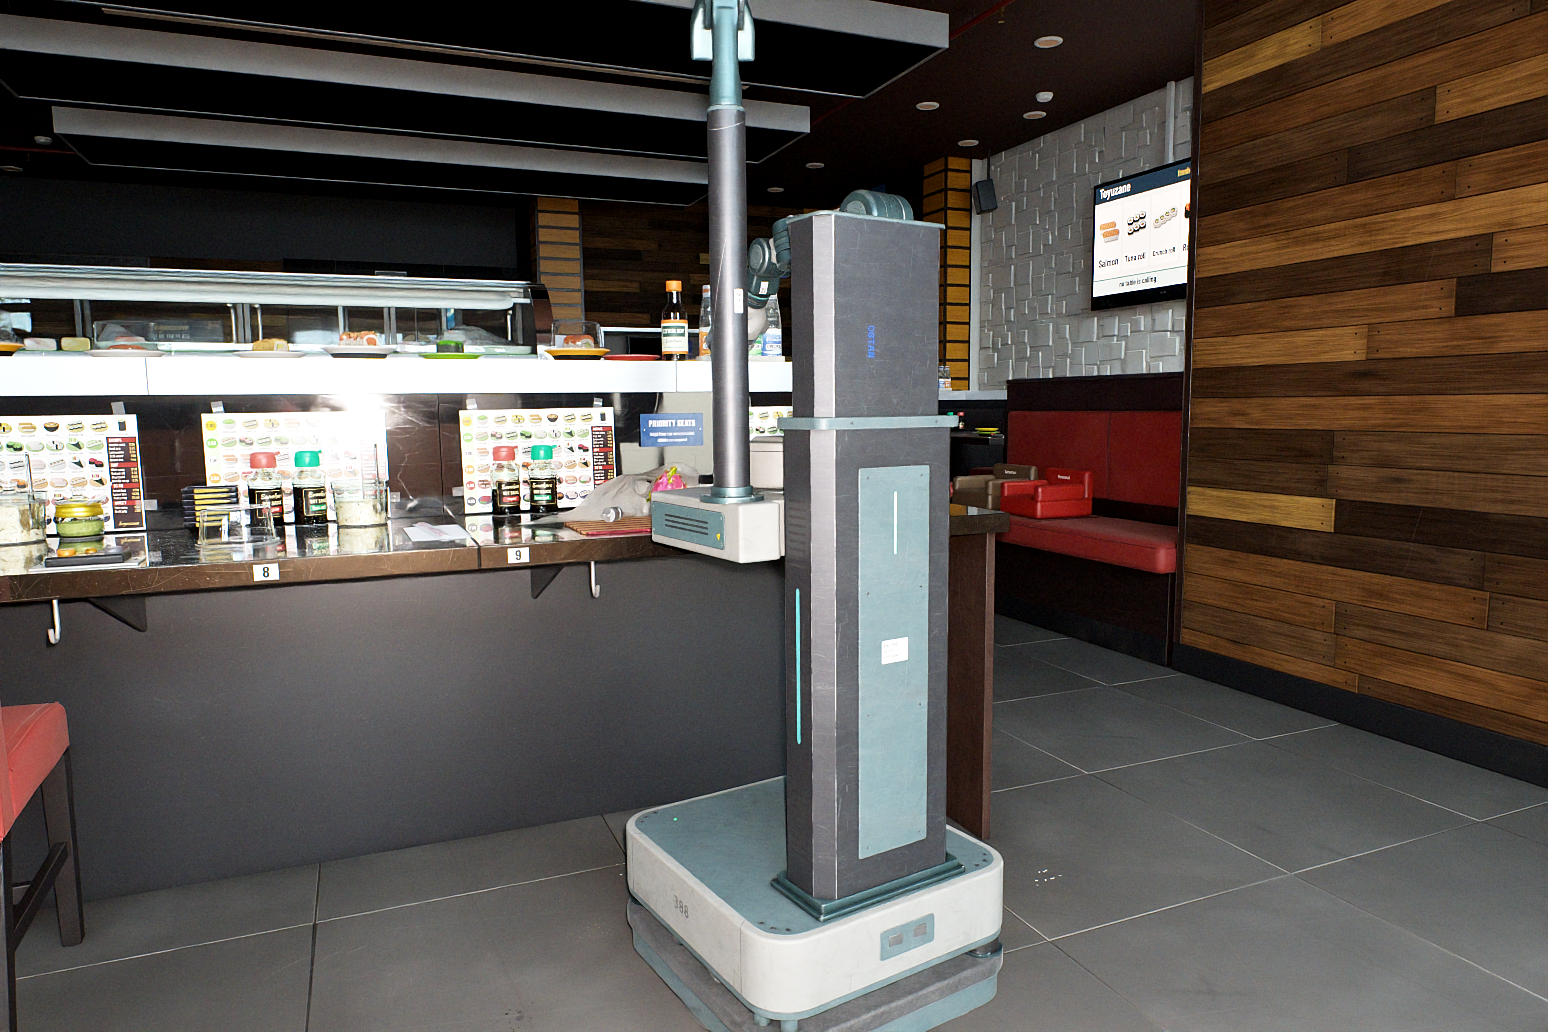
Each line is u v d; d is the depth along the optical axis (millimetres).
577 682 2246
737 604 2382
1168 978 1622
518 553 1648
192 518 1824
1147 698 3161
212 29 5246
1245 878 1958
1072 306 7329
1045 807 2318
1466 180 2491
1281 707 3051
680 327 2403
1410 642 2700
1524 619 2425
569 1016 1538
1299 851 2073
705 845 1565
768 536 1340
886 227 1307
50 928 1810
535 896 1919
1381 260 2711
